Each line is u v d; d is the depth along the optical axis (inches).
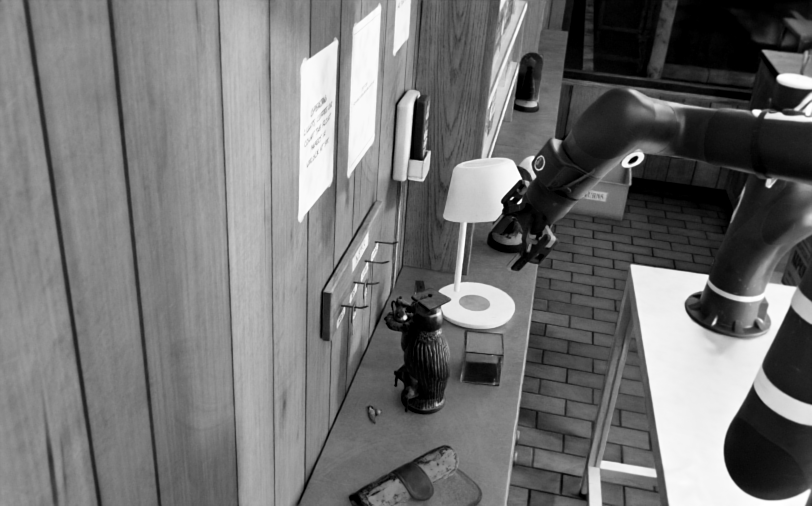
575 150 48.01
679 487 59.54
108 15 22.20
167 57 25.92
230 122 31.88
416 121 66.57
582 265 158.95
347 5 46.24
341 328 57.98
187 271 30.02
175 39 26.27
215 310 33.39
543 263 158.64
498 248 85.18
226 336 35.13
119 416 26.47
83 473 24.72
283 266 41.81
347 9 46.37
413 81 71.68
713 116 47.87
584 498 103.75
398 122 65.62
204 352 32.91
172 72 26.42
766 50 171.31
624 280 154.75
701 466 61.67
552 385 124.36
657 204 187.31
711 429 65.59
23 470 21.55
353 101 50.67
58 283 21.81
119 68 23.18
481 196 66.70
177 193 28.17
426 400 60.96
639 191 191.87
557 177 48.50
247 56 32.57
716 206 188.49
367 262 60.00
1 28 18.05
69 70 20.82
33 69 19.38
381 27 55.75
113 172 23.74
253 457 41.77
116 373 25.81
